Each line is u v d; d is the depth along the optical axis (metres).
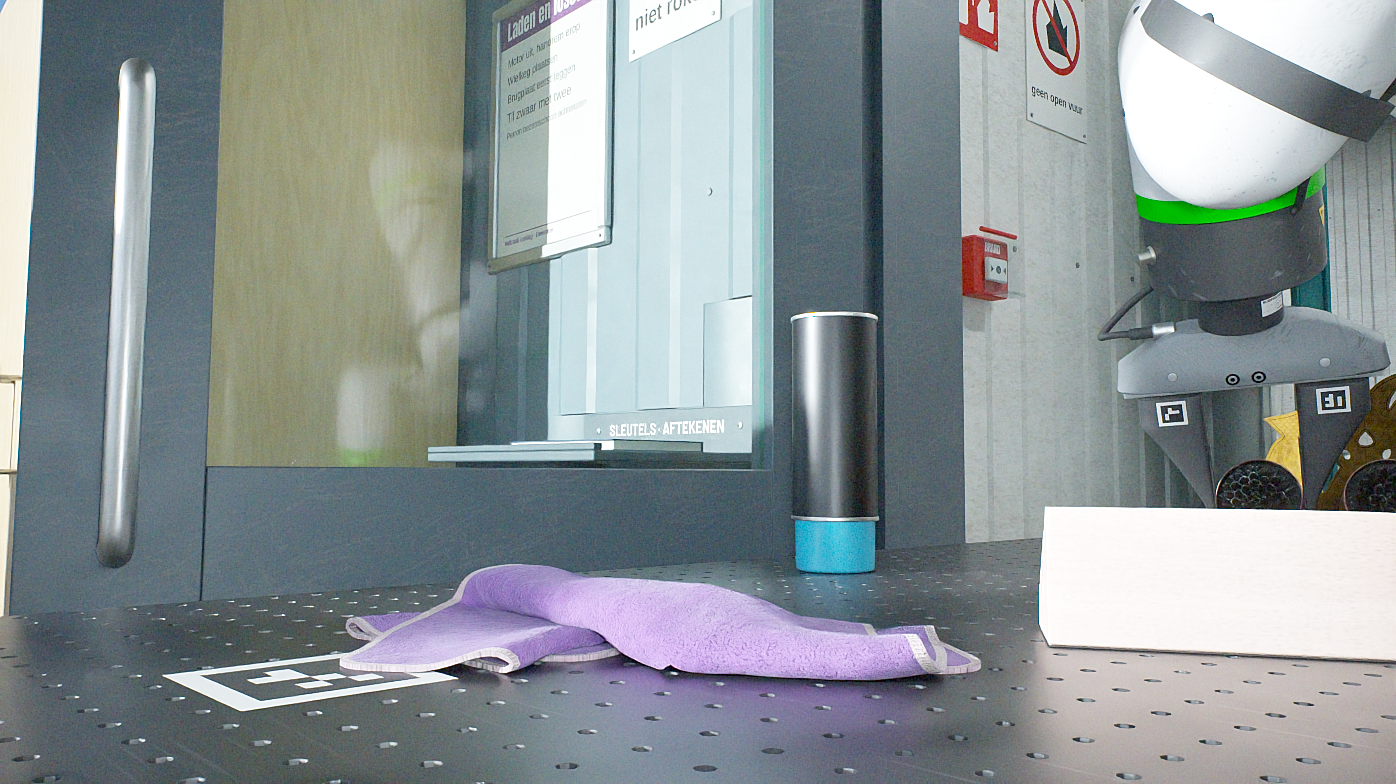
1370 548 0.434
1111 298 1.951
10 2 2.143
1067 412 1.820
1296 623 0.439
